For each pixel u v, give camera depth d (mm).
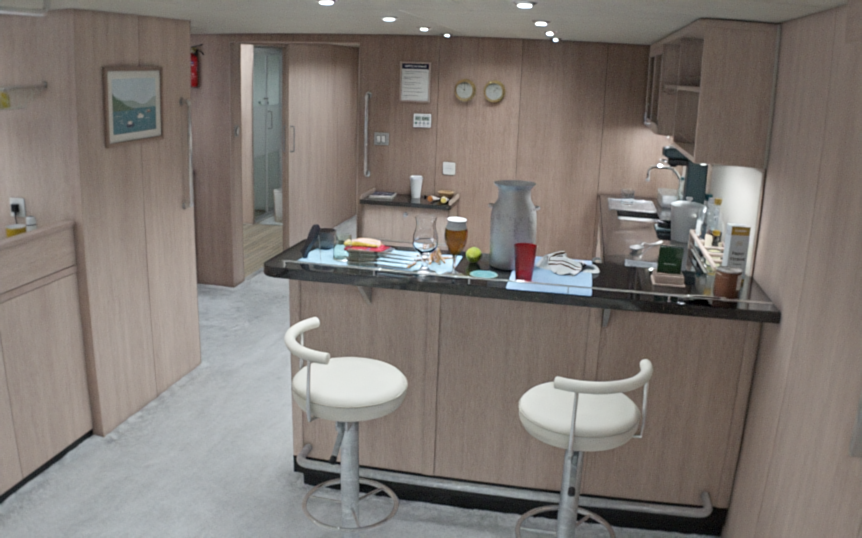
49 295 2944
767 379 2354
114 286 3327
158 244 3679
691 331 2547
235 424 3537
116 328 3366
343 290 2769
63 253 3016
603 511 2772
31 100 2975
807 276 2026
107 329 3295
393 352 2788
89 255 3122
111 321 3322
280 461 3222
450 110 5063
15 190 3096
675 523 2762
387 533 2740
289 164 6505
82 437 3239
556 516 2853
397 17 3357
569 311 2618
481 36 4879
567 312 2620
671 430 2646
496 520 2850
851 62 1747
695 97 3254
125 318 3435
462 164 5135
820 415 1799
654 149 4855
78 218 3054
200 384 3963
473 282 2474
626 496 2742
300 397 2222
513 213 2578
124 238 3378
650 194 4929
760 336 2504
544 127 4965
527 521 2848
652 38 3992
